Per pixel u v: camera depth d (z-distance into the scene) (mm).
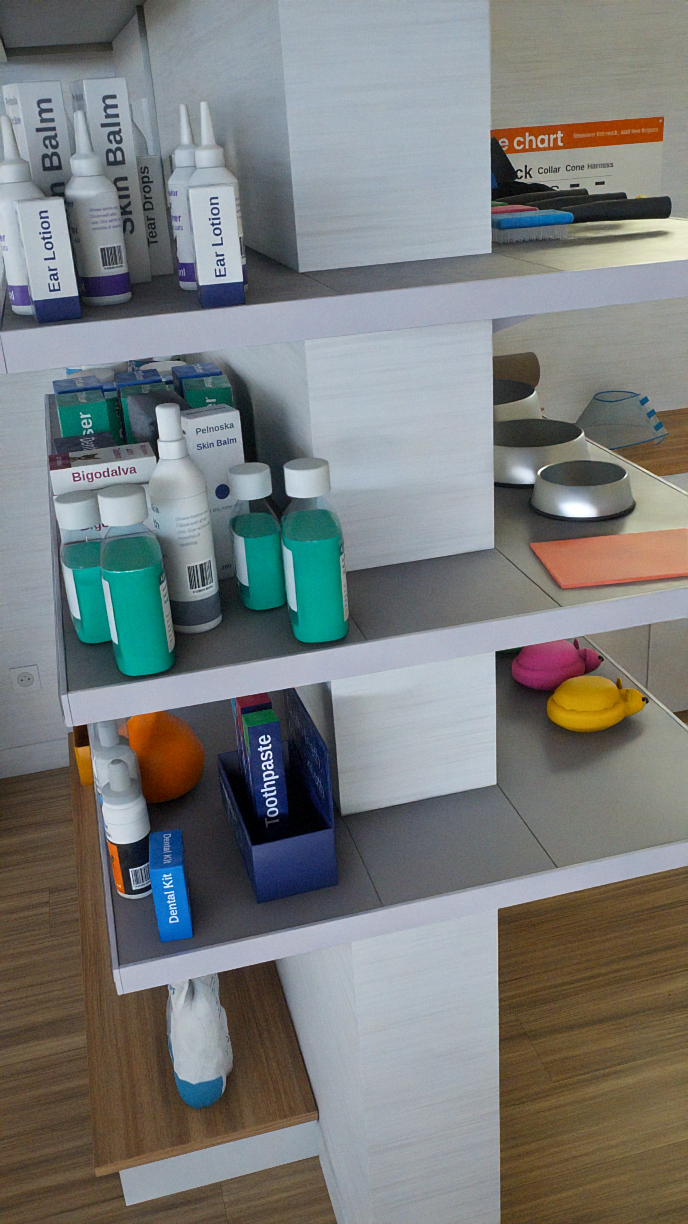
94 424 1457
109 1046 2263
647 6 3100
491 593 1133
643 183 3285
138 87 2311
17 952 2751
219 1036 2082
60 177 1017
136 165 1041
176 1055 2078
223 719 1571
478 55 1046
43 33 2400
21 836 3207
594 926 2699
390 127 1051
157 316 884
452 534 1232
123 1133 2065
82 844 2912
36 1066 2410
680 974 2534
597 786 1358
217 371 1574
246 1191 2094
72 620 1093
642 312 3448
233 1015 2319
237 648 1055
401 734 1316
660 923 2694
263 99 1115
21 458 3146
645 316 3455
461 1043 1536
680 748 1423
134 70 2335
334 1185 1982
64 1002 2582
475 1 1027
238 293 908
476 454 1202
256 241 1278
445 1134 1598
